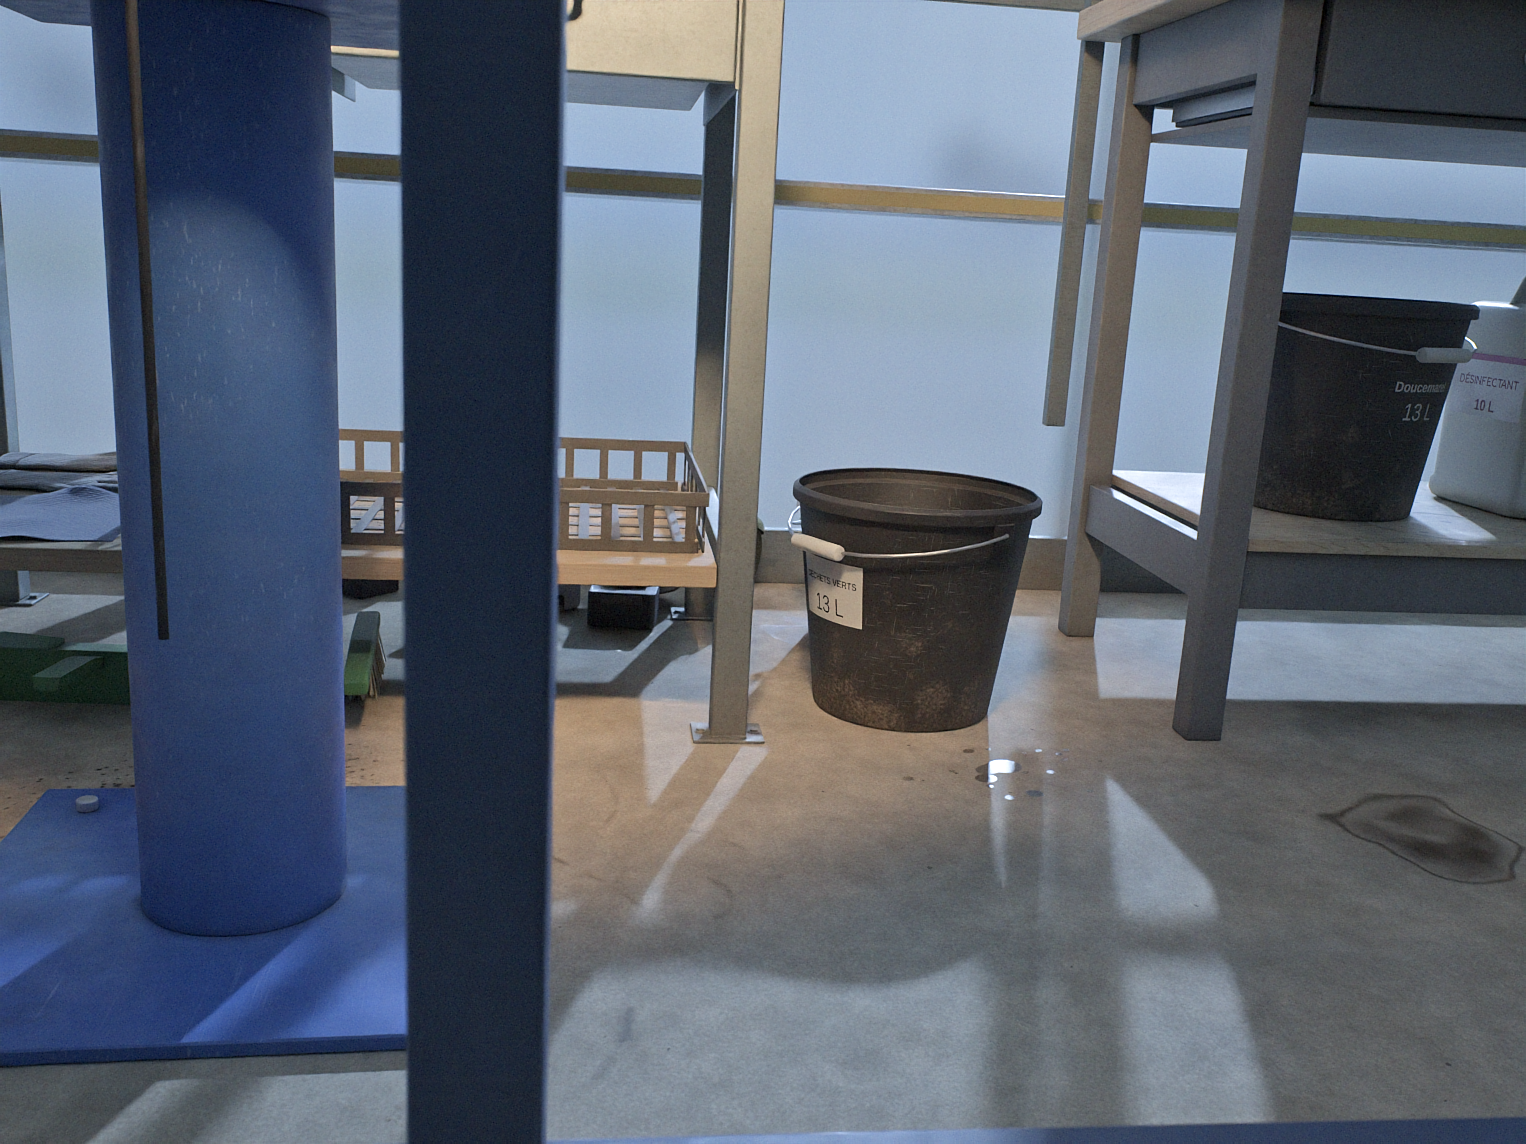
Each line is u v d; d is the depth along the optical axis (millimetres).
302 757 1045
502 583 280
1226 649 1614
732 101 1874
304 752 1046
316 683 1045
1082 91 1965
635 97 1714
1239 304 1528
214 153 916
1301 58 1461
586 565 1486
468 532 277
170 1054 910
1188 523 2051
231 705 1006
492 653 284
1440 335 1661
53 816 1236
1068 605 2054
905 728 1608
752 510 1491
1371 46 1465
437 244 263
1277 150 1482
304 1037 924
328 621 1050
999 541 1539
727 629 1520
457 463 274
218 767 1014
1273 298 1520
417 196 261
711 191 1899
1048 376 2070
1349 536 1630
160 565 852
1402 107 1485
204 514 970
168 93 904
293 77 938
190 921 1044
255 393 963
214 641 992
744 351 1449
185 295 934
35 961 999
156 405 831
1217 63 1623
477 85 257
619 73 1375
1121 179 1908
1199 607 1608
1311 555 1609
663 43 1373
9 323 1867
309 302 981
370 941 1052
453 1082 306
